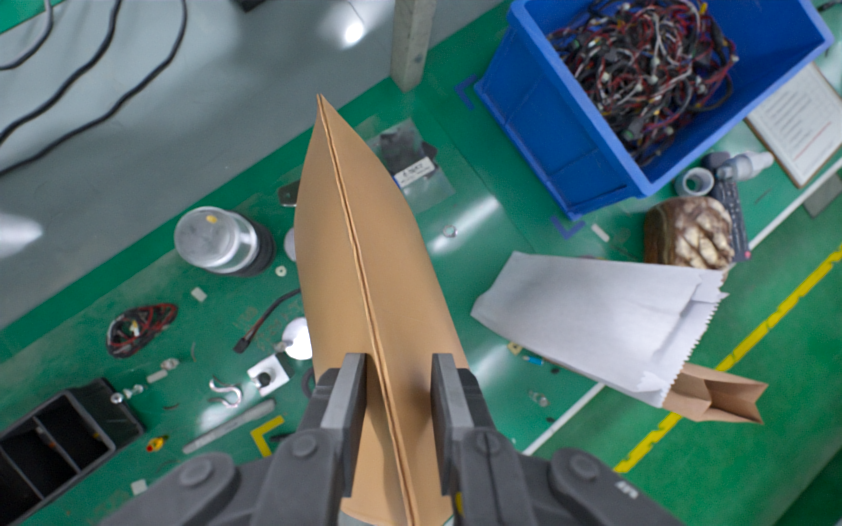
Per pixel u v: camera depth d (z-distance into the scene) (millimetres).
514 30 399
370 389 108
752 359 1530
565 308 396
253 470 66
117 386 457
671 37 484
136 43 483
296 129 509
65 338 451
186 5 496
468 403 88
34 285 450
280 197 496
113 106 469
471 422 76
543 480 66
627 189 428
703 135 440
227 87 498
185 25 492
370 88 528
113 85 476
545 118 466
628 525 53
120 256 466
